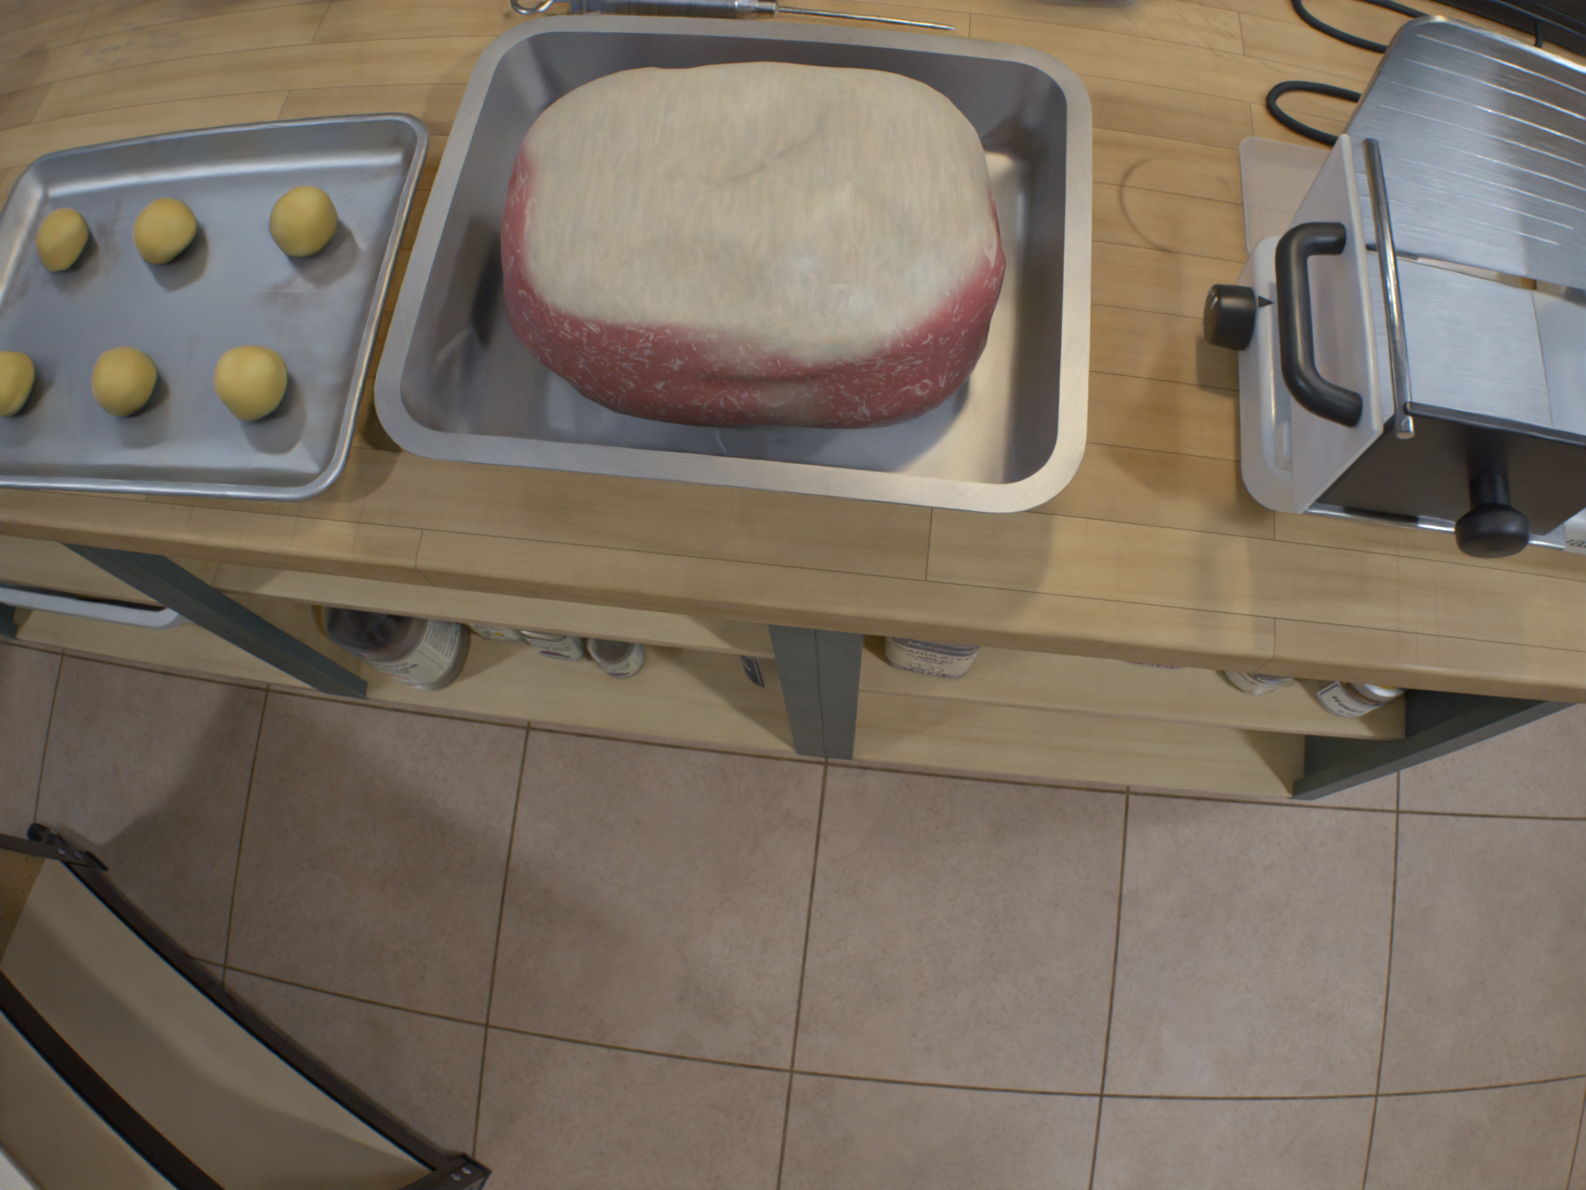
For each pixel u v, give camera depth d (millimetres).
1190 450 582
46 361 599
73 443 583
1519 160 440
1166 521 571
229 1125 1199
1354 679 576
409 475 577
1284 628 556
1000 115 611
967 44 578
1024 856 1419
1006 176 628
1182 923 1394
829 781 1445
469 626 1290
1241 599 560
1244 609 559
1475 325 520
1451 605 560
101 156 622
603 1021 1358
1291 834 1424
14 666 1474
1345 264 445
